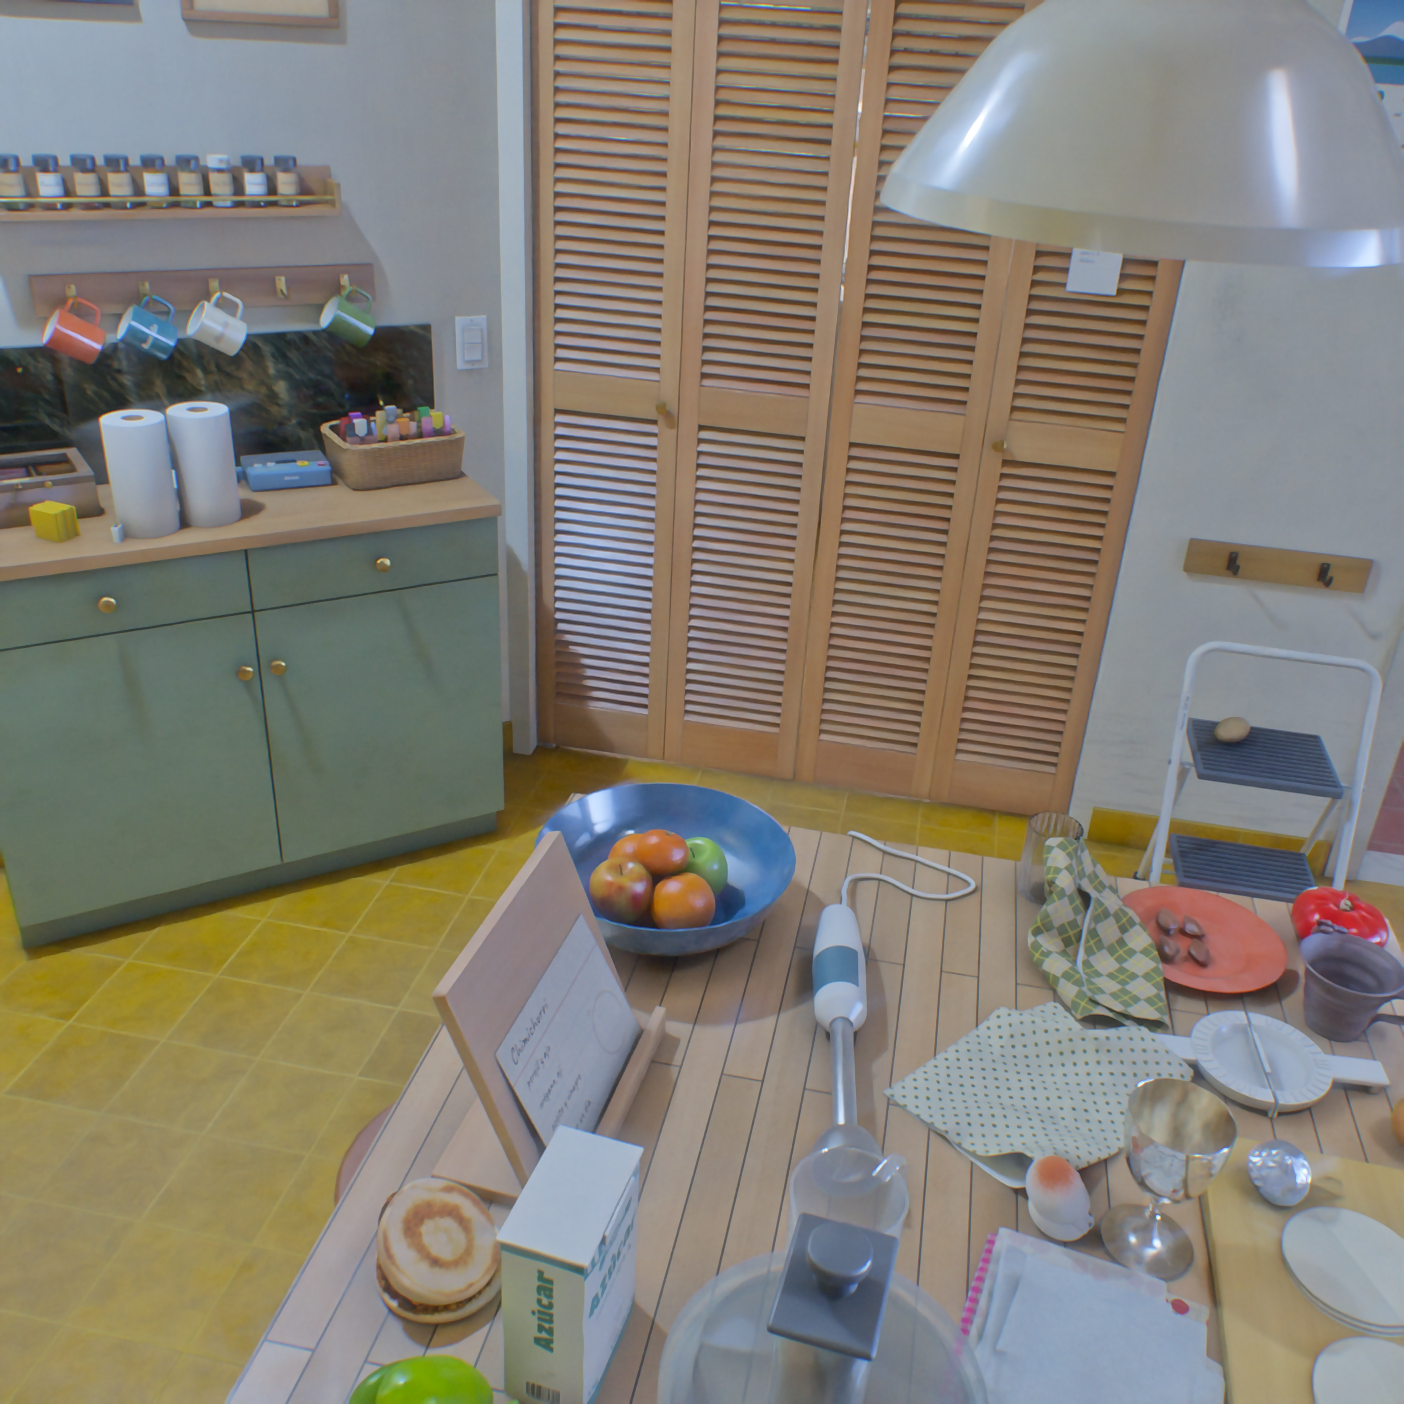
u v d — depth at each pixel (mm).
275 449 2949
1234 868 2926
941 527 3194
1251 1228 1185
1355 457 2896
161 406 2789
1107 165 592
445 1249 1085
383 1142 1233
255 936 2888
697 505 3293
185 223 2682
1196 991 1500
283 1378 1020
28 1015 2630
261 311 2829
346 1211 1161
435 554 2838
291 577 2696
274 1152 2363
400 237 2910
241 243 2751
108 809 2709
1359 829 3274
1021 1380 1040
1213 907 1621
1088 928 1518
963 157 636
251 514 2692
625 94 2904
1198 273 2788
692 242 3000
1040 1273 1133
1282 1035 1412
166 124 2591
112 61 2501
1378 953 1450
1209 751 2913
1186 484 2989
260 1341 1046
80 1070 2508
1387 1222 1201
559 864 1292
